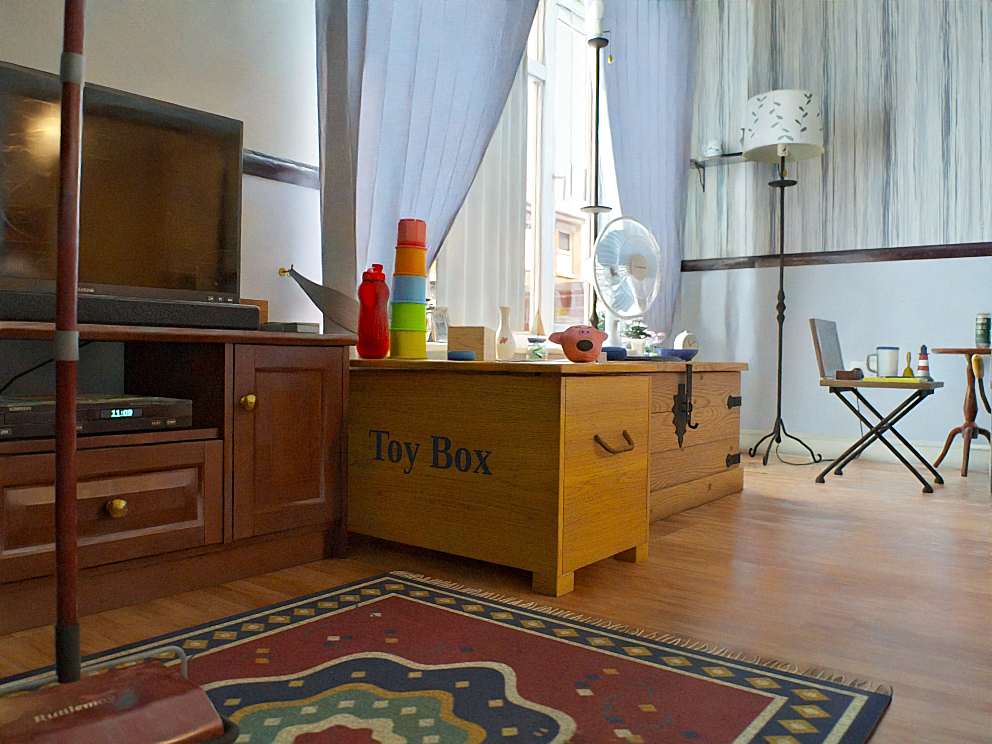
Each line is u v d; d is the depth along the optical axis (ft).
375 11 7.102
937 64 11.202
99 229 5.091
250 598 4.726
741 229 13.048
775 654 3.933
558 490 4.856
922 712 3.251
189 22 6.203
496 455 5.150
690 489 7.791
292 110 7.043
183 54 6.173
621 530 5.503
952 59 11.079
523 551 5.018
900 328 11.554
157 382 5.400
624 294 8.234
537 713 3.212
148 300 4.819
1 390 4.989
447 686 3.468
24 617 4.042
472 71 8.072
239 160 5.870
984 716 3.201
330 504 5.599
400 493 5.687
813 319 9.612
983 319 10.242
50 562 4.064
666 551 6.078
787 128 10.878
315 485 5.513
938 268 11.233
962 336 11.045
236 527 4.980
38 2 5.277
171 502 4.623
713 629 4.306
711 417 8.295
